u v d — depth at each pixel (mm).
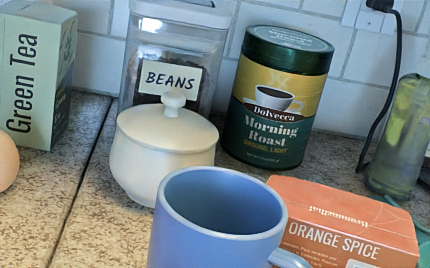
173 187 363
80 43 683
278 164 608
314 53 559
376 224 404
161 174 459
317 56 562
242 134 603
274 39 577
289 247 400
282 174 606
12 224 432
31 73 516
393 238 392
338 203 422
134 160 461
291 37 602
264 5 671
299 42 587
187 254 315
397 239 391
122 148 468
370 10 670
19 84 521
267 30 610
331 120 736
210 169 376
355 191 604
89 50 687
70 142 575
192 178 374
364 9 669
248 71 583
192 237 309
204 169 375
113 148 483
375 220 409
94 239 435
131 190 473
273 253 328
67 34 525
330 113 732
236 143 612
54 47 506
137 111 490
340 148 707
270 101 577
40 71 515
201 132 478
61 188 492
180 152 454
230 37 687
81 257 412
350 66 705
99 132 619
